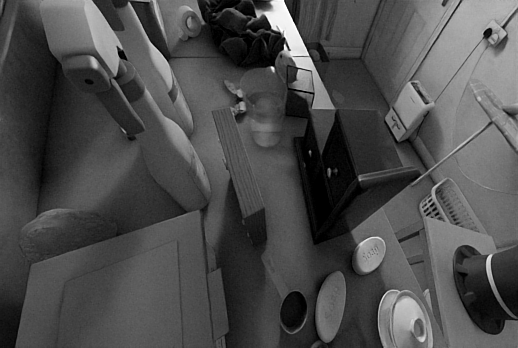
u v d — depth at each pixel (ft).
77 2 0.434
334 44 7.305
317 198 1.286
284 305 1.000
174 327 0.579
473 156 5.363
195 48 1.554
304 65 1.995
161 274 0.621
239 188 0.712
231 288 0.955
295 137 1.466
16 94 0.855
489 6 4.382
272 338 0.929
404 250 4.917
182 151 0.800
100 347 0.513
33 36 1.007
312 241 1.210
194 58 1.505
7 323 0.650
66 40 0.387
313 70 2.014
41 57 1.024
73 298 0.532
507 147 4.648
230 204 1.127
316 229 1.193
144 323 0.560
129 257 0.614
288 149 1.453
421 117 5.860
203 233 0.732
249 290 0.979
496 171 4.956
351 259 1.253
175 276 0.631
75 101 1.066
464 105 5.285
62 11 0.403
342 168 0.830
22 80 0.896
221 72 1.543
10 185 0.752
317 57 6.201
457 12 4.958
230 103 1.443
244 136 1.362
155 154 0.712
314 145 1.184
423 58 5.994
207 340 0.596
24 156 0.826
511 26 4.136
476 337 1.594
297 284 1.072
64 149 0.954
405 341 0.953
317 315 0.971
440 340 1.233
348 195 0.673
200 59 1.523
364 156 0.749
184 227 0.703
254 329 0.919
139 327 0.554
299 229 1.213
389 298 1.187
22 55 0.925
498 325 1.678
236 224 1.092
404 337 0.958
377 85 8.081
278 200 1.246
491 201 5.209
